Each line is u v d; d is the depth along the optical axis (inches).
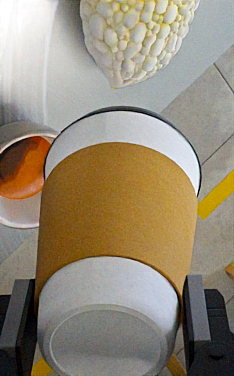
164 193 10.44
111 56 19.84
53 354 9.20
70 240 9.52
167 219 10.10
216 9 23.65
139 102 23.35
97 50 20.12
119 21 19.10
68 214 9.97
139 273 9.13
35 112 21.68
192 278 9.91
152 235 9.67
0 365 8.32
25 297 9.53
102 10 19.13
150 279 9.17
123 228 9.56
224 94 68.01
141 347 9.14
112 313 8.84
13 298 9.51
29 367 9.33
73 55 21.69
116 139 11.09
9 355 8.72
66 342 9.09
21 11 20.47
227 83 67.76
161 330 8.97
